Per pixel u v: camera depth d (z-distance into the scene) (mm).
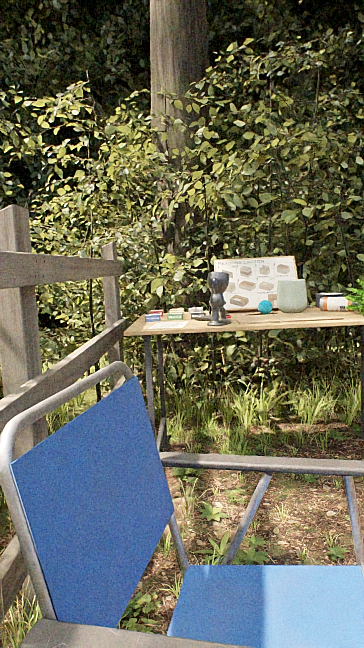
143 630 1303
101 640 506
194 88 3802
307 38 6314
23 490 547
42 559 549
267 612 839
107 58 5400
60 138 7348
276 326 1943
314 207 3052
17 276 1172
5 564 1053
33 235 2387
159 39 3784
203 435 2800
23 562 1124
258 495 939
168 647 492
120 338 2674
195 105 3625
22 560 1119
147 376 2018
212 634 812
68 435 665
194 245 3697
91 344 1955
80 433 697
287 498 2050
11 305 1294
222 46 6353
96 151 6814
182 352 3929
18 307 1294
